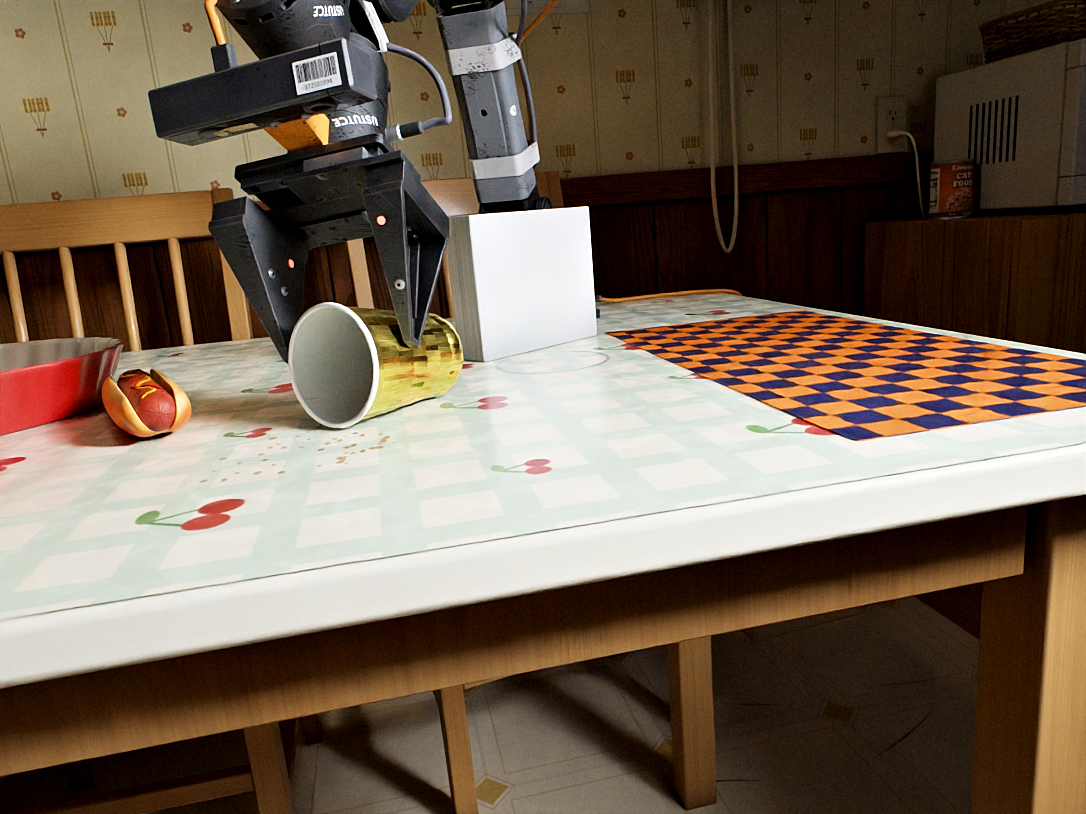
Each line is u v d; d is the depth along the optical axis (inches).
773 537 12.60
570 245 28.65
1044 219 51.22
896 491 12.92
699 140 62.96
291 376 19.47
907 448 14.13
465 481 14.36
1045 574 17.20
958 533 16.71
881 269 65.57
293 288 20.14
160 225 45.60
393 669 14.55
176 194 45.64
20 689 13.16
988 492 13.34
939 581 16.88
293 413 21.18
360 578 11.24
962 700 52.99
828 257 67.63
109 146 54.06
